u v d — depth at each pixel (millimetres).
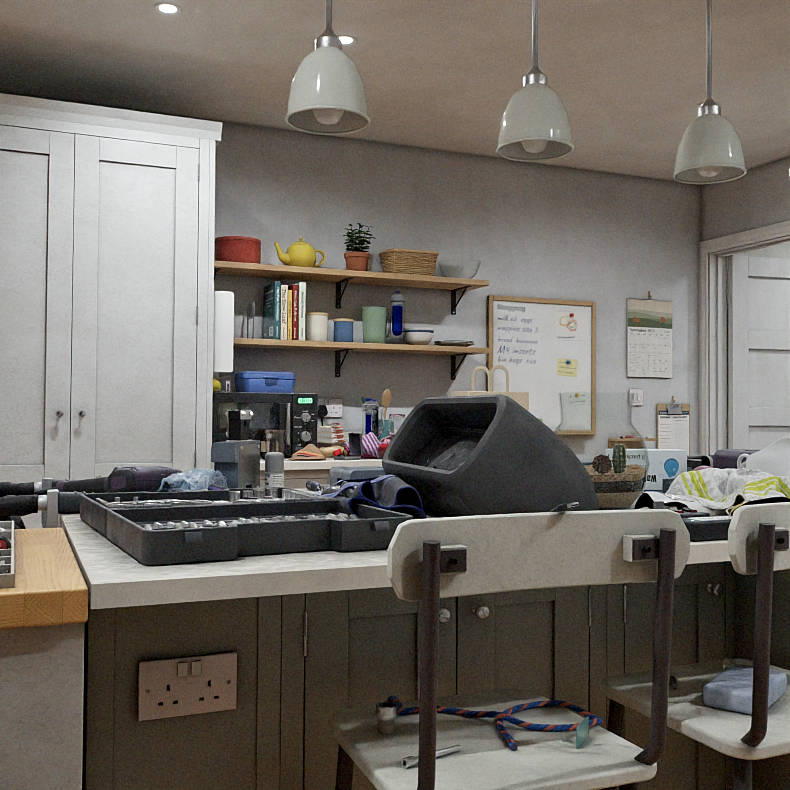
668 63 3308
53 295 3150
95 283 3206
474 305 4485
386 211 4307
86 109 3186
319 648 1445
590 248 4764
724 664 1598
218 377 3975
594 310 4741
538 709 1397
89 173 3205
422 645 1042
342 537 1240
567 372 4677
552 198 4677
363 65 3347
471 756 1204
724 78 3452
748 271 5027
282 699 1420
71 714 1035
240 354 4016
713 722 1344
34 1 2840
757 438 5037
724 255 4968
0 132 3093
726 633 1774
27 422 3117
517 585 1121
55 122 3164
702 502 1636
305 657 1436
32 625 993
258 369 4047
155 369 3290
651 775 1182
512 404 1476
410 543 1050
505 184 4568
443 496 1569
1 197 3098
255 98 3709
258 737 1403
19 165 3122
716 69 3362
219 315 3405
